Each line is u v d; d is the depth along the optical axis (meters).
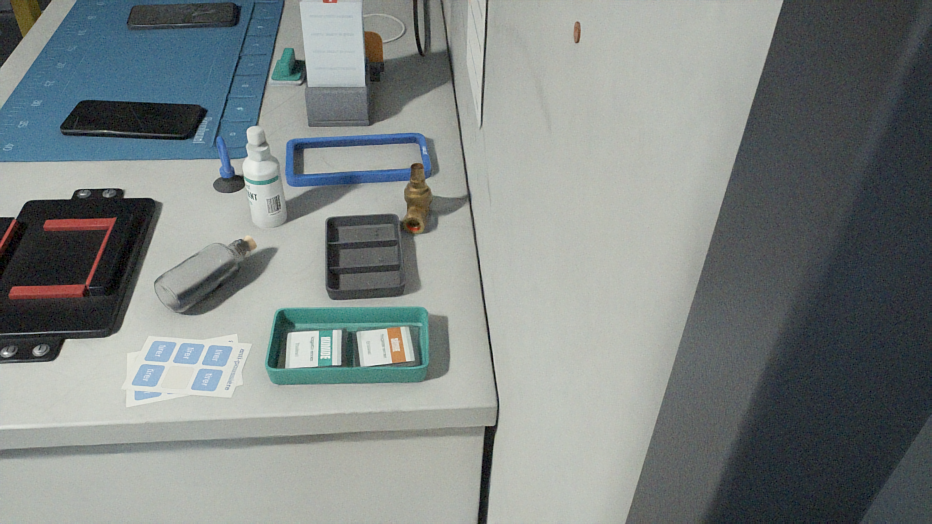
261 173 0.790
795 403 0.097
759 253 0.094
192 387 0.671
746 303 0.098
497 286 0.670
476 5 0.742
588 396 0.349
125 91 1.030
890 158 0.073
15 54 1.098
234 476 0.720
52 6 1.218
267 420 0.657
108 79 1.051
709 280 0.110
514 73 0.538
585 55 0.336
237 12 1.224
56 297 0.730
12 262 0.765
